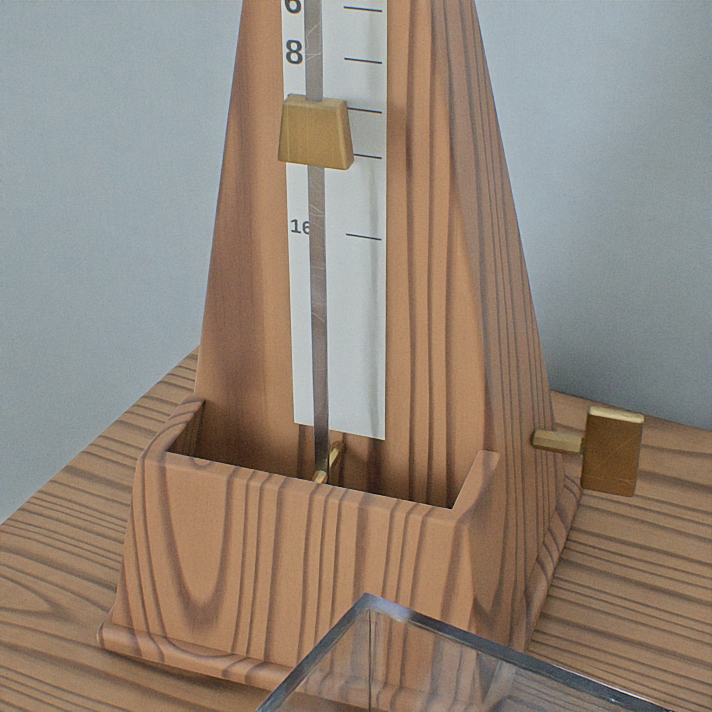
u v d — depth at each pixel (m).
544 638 0.435
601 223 0.524
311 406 0.414
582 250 0.533
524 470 0.429
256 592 0.403
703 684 0.417
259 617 0.406
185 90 0.579
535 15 0.497
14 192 0.648
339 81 0.360
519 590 0.428
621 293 0.534
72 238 0.645
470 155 0.375
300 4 0.353
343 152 0.351
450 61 0.358
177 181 0.603
